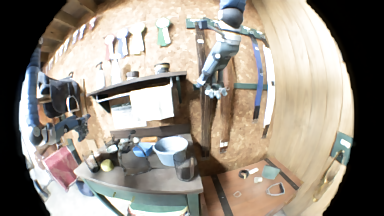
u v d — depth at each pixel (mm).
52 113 313
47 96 181
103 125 698
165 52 601
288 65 469
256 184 508
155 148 420
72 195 474
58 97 271
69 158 566
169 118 719
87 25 387
